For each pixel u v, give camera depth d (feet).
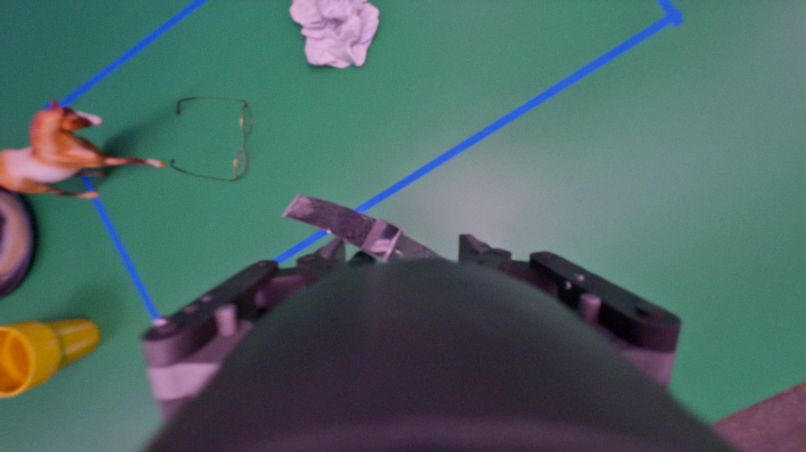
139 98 1.589
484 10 1.383
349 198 1.458
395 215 1.433
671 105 1.293
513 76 1.369
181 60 1.560
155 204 1.579
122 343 1.604
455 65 1.398
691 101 1.284
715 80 1.273
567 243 1.343
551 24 1.349
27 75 1.669
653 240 1.303
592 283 0.293
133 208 1.594
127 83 1.597
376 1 1.441
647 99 1.304
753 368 1.259
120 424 1.607
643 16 1.305
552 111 1.349
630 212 1.313
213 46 1.539
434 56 1.410
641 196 1.308
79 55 1.630
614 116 1.320
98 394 1.622
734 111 1.265
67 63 1.639
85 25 1.625
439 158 1.407
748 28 1.259
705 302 1.280
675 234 1.293
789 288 1.243
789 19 1.241
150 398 1.586
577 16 1.336
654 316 0.225
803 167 1.237
